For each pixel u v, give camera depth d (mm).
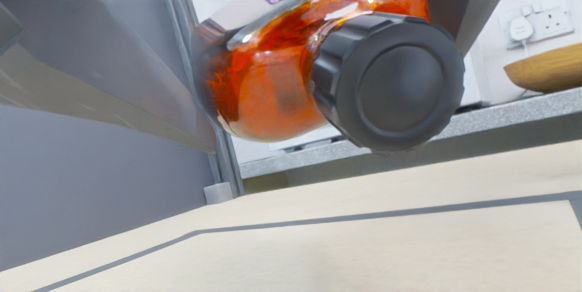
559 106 427
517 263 118
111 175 633
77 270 384
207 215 580
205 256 300
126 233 614
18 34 83
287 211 415
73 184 593
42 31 87
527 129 681
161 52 727
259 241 301
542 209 162
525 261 117
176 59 748
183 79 753
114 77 101
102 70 98
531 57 501
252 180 1123
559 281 94
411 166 930
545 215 152
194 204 734
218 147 743
